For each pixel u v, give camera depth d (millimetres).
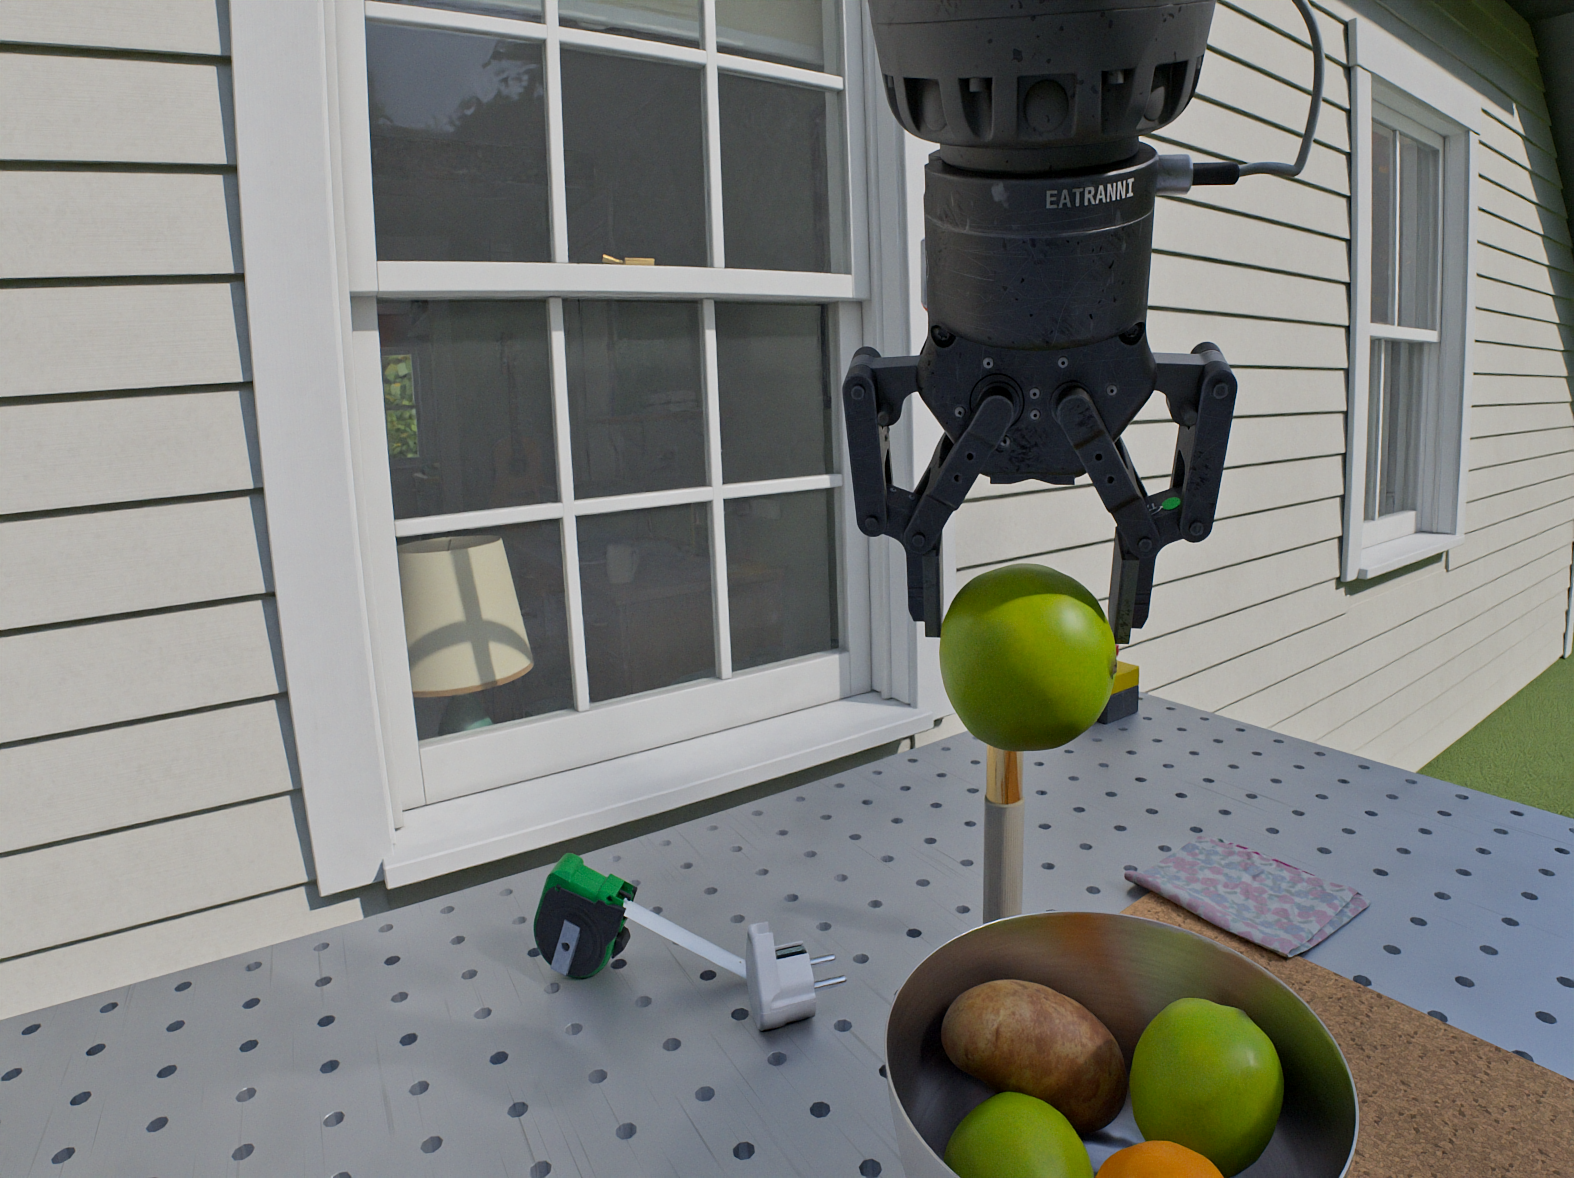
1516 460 3039
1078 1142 357
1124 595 315
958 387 288
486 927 652
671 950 620
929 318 280
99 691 789
